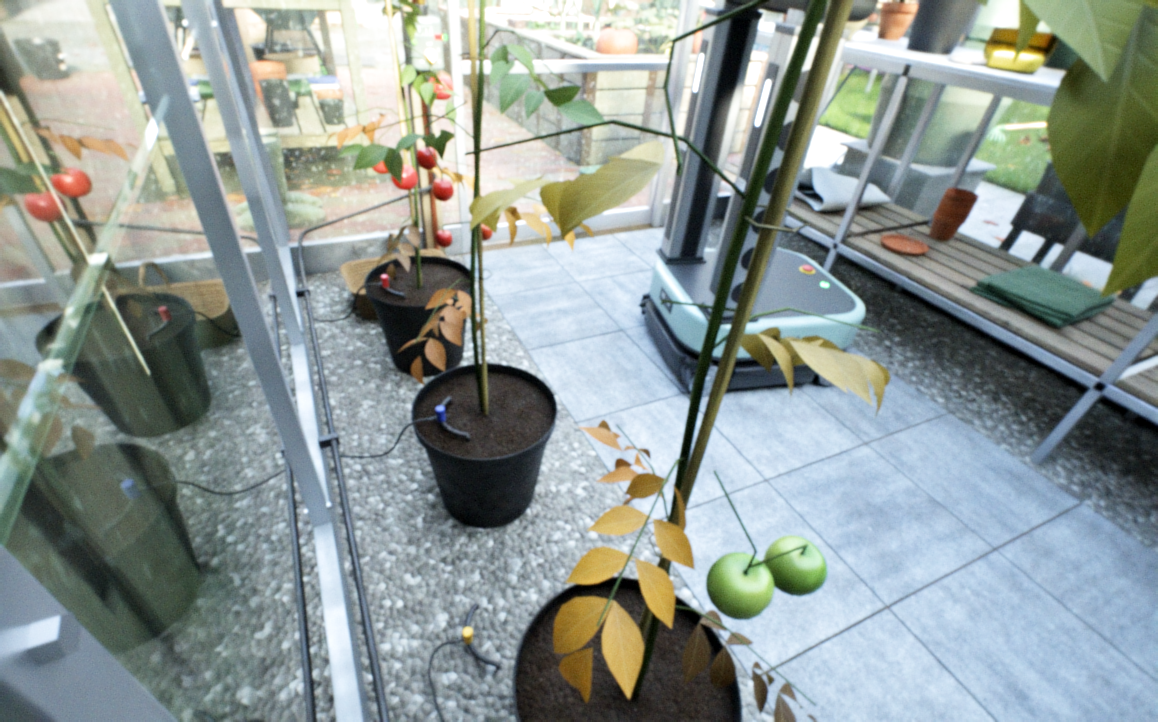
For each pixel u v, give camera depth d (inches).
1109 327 57.72
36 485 17.95
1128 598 45.37
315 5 95.31
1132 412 64.04
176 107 22.85
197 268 46.99
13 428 16.73
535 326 72.87
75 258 23.82
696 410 16.61
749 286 13.35
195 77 72.95
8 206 19.45
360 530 46.24
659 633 30.65
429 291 59.24
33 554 16.25
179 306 34.88
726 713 27.64
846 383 16.12
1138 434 62.49
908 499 52.58
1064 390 68.51
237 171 89.94
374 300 56.27
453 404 44.90
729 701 28.11
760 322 57.40
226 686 30.48
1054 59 58.40
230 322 57.50
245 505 44.91
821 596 43.83
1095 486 55.50
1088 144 6.19
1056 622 43.25
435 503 48.93
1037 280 61.68
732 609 16.74
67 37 26.18
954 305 61.36
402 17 64.32
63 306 21.72
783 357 15.55
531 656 29.29
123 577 21.64
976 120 83.40
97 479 21.12
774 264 68.69
